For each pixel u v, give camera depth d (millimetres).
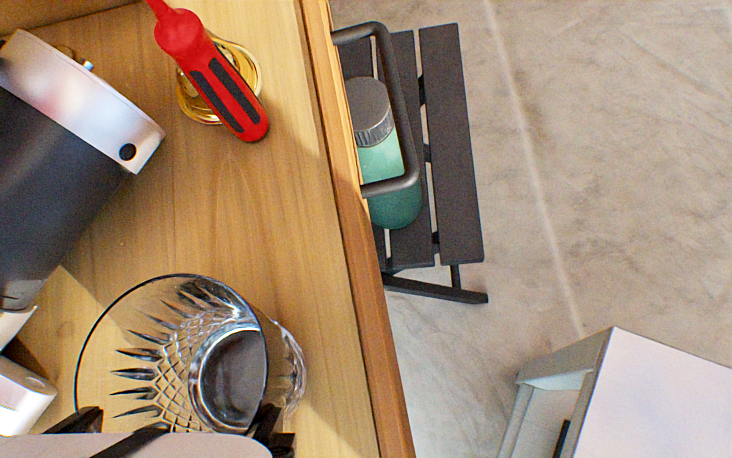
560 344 999
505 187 1091
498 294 1040
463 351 1023
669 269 1000
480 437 980
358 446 307
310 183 354
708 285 985
